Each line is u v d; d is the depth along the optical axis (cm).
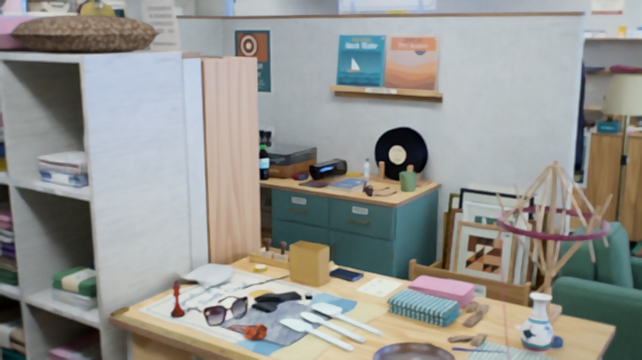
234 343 185.8
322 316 202.1
